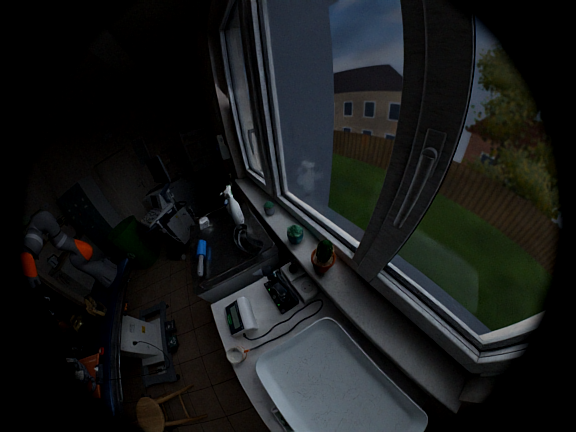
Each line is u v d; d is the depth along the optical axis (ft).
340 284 1.322
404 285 0.884
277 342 1.147
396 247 0.768
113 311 1.156
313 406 0.486
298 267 1.825
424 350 0.545
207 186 8.877
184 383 1.456
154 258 5.034
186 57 3.000
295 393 0.608
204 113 6.488
